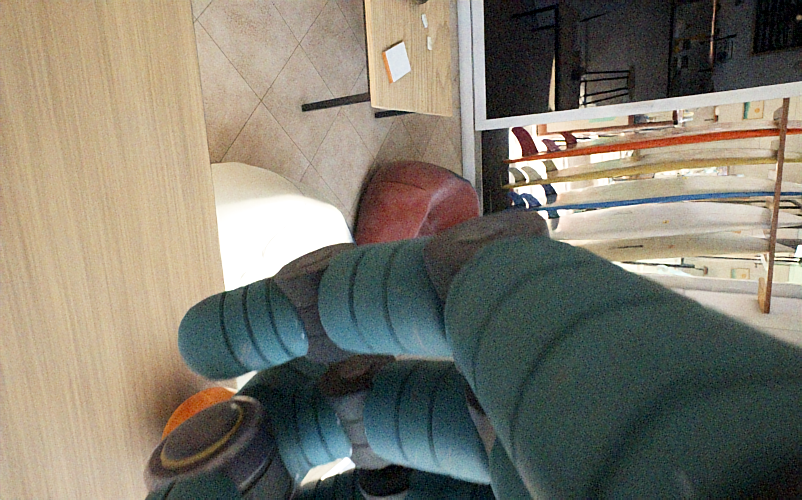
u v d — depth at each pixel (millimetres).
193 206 437
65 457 360
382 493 145
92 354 371
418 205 2141
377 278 109
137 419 404
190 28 425
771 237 2358
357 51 2201
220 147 1622
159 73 404
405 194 2147
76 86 353
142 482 411
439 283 96
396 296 105
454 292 87
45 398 347
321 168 2043
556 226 3277
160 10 402
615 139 2956
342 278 116
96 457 378
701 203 2814
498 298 71
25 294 333
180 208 426
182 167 426
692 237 2698
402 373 132
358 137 2241
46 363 346
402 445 123
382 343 112
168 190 416
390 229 2130
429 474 144
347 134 2174
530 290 66
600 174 2826
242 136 1695
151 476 119
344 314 115
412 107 1867
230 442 121
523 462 54
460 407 114
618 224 2909
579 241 3247
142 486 411
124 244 387
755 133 2354
